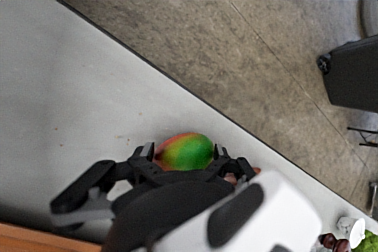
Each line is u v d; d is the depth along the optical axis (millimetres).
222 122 306
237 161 214
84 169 204
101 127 210
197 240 74
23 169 177
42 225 188
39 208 186
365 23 1744
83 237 209
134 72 225
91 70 200
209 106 290
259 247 78
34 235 173
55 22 181
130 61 221
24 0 168
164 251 71
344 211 632
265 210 78
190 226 80
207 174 163
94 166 142
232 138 322
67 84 190
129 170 160
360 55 1083
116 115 218
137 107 230
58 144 190
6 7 162
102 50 205
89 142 205
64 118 191
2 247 171
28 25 171
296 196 93
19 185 176
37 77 177
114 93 215
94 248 202
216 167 181
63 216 109
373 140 2197
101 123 210
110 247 86
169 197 108
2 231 161
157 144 248
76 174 201
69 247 189
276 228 84
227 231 74
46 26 178
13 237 166
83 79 197
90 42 198
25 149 176
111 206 120
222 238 71
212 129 296
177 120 261
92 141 206
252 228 74
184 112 266
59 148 191
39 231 176
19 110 172
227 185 169
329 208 563
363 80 1170
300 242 102
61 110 189
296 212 93
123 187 228
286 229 90
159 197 108
